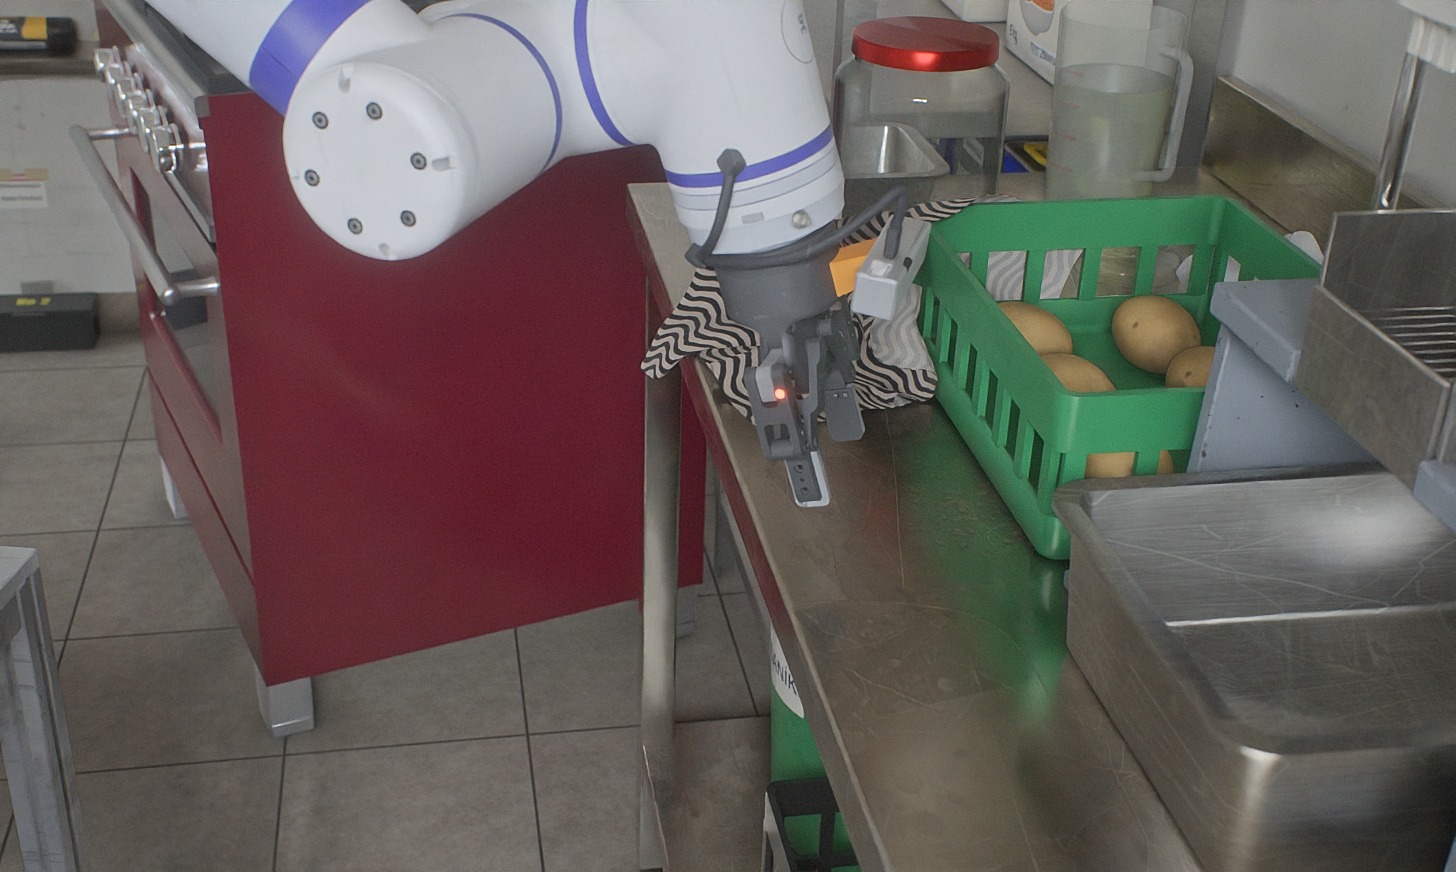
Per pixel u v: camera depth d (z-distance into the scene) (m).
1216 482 1.015
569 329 2.324
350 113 0.843
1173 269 1.603
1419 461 0.812
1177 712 0.869
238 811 2.262
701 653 2.614
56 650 2.576
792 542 1.136
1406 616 1.070
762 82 0.937
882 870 0.863
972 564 1.118
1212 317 1.447
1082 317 1.447
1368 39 1.622
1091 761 0.937
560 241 2.261
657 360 1.427
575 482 2.436
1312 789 0.813
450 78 0.859
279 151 2.044
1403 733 0.801
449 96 0.849
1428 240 0.897
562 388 2.359
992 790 0.912
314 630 2.347
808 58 0.958
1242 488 1.018
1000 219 1.392
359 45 0.868
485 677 2.542
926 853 0.866
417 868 2.173
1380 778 0.816
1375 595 1.066
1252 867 0.835
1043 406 1.098
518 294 2.267
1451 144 1.502
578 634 2.650
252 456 2.196
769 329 1.011
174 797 2.284
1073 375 1.248
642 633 1.977
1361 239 0.890
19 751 1.498
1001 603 1.076
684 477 2.519
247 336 2.124
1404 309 0.903
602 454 2.436
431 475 2.325
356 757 2.367
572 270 2.288
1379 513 1.041
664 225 1.670
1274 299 0.978
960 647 1.031
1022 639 1.041
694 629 2.672
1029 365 1.120
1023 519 1.149
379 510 2.312
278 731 2.396
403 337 2.219
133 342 3.564
